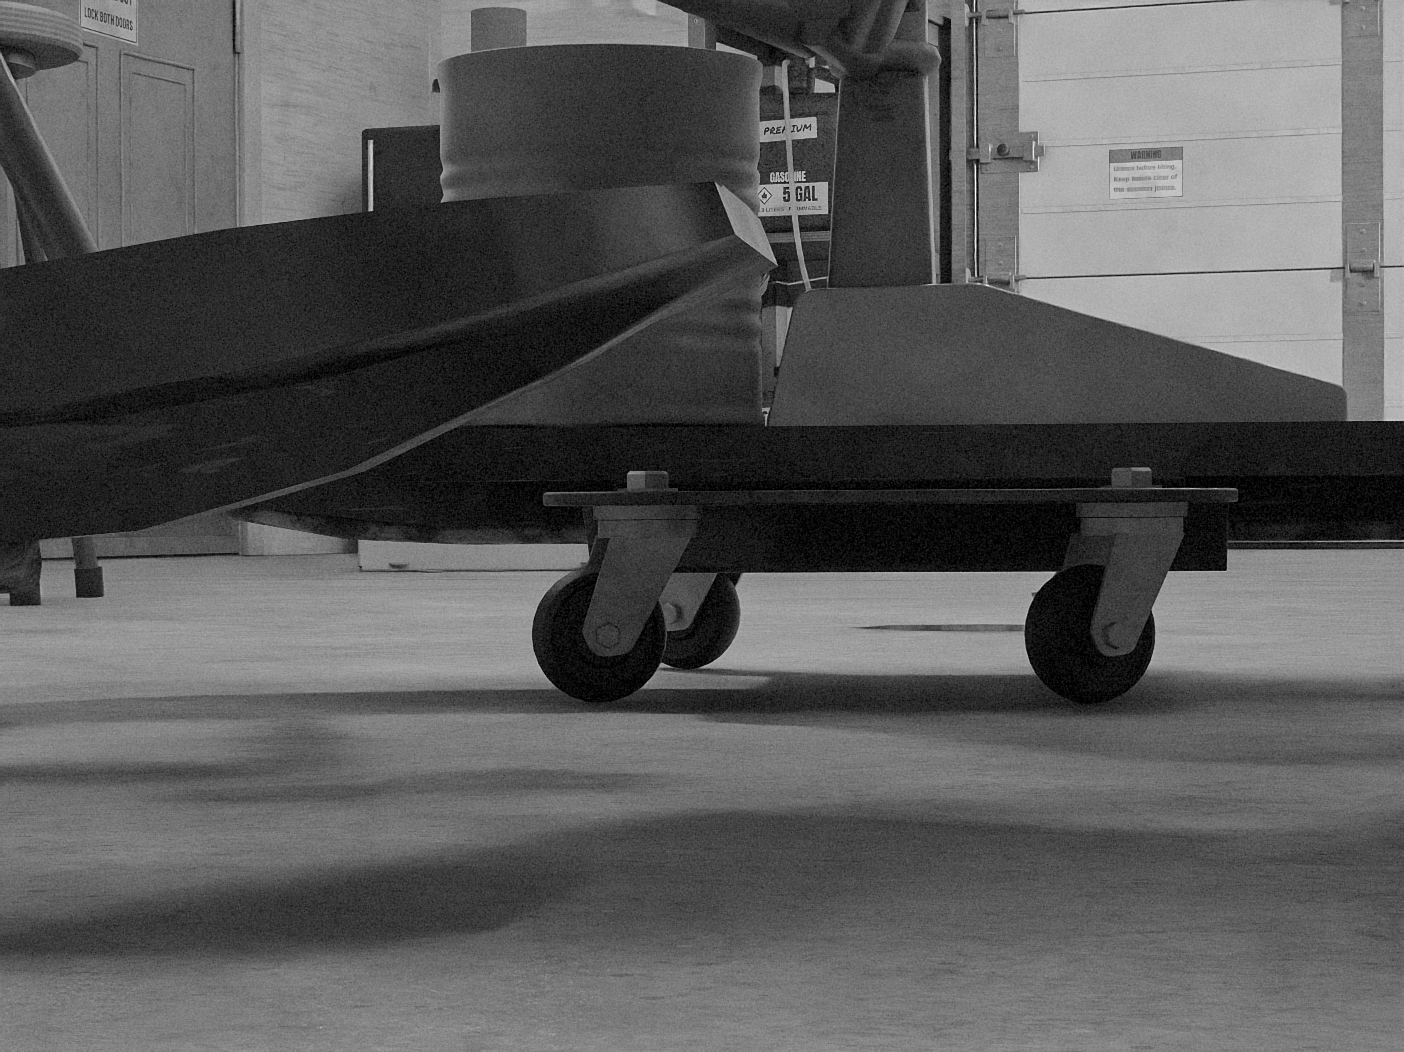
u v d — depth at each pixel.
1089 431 1.541
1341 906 0.712
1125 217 6.774
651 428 1.564
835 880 0.767
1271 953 0.637
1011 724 1.316
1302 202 6.642
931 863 0.802
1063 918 0.693
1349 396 6.610
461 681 1.674
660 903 0.724
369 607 2.984
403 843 0.858
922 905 0.717
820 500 1.437
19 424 0.624
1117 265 6.781
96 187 6.091
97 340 0.576
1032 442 1.544
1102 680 1.447
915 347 1.595
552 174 1.570
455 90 1.606
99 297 0.576
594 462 1.567
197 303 0.576
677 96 1.575
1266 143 6.668
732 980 0.605
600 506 1.478
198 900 0.735
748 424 1.609
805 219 6.616
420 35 7.293
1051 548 1.590
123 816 0.940
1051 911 0.705
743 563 1.613
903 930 0.675
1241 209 6.688
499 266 0.578
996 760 1.129
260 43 6.611
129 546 6.183
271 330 0.576
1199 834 0.870
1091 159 6.799
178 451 0.635
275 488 0.638
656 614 1.479
